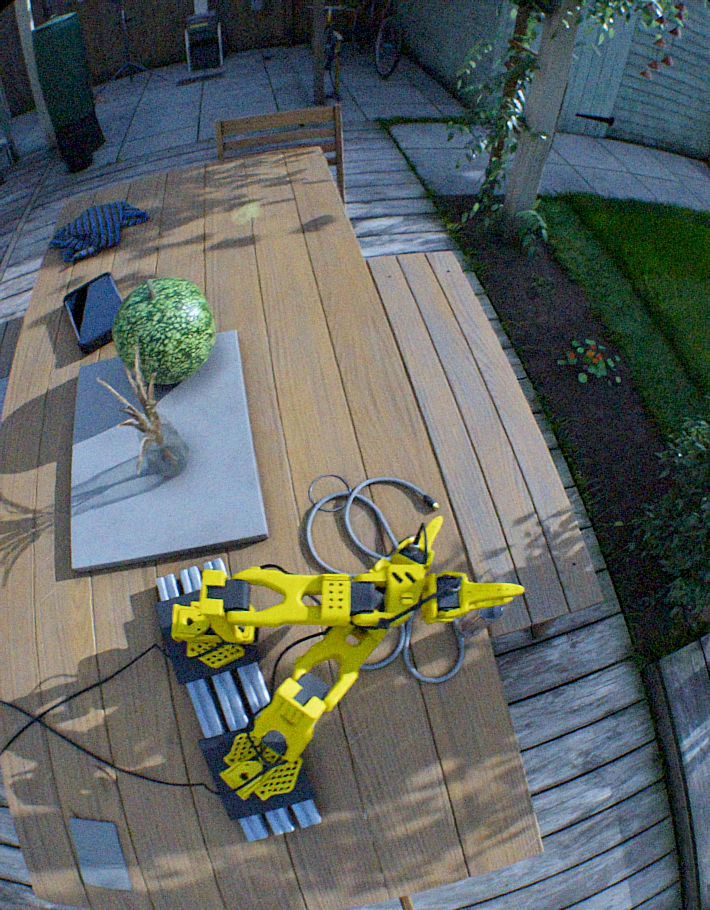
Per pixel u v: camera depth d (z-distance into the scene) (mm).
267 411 990
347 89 3472
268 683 752
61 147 2702
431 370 1427
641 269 2387
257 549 858
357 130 3040
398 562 668
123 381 985
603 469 1821
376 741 714
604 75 2780
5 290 2235
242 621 529
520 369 2025
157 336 832
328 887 586
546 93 1643
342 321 1108
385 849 624
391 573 552
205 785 614
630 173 3078
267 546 862
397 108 3268
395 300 1555
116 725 695
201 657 715
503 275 2307
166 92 3574
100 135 2982
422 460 951
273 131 3008
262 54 4111
